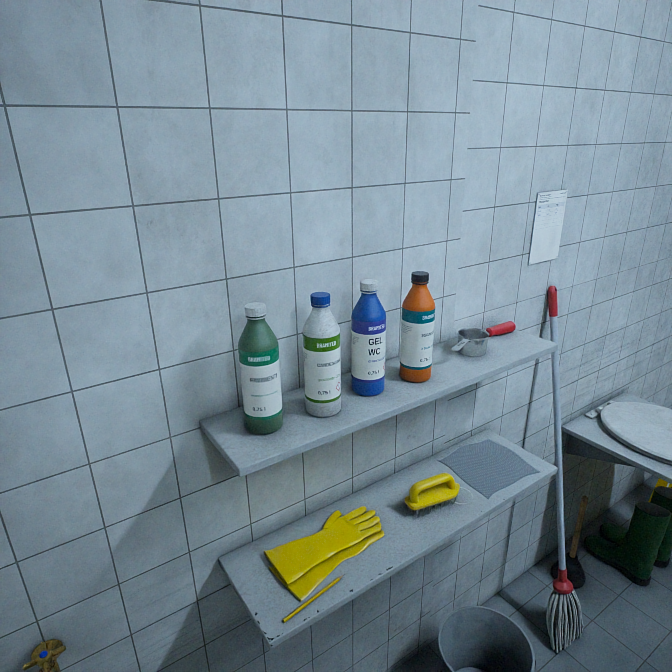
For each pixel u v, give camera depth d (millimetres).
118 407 906
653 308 2095
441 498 1266
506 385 1622
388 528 1221
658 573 2136
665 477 1636
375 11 959
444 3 1043
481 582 1950
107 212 798
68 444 874
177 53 786
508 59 1194
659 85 1607
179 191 852
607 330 1914
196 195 871
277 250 995
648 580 2063
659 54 1554
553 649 1815
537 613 1969
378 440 1343
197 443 1024
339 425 978
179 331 929
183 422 991
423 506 1246
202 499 1073
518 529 1995
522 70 1232
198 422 1010
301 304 1067
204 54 809
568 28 1281
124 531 989
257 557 1142
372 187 1080
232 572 1103
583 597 2033
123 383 898
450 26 1069
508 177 1322
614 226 1710
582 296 1729
